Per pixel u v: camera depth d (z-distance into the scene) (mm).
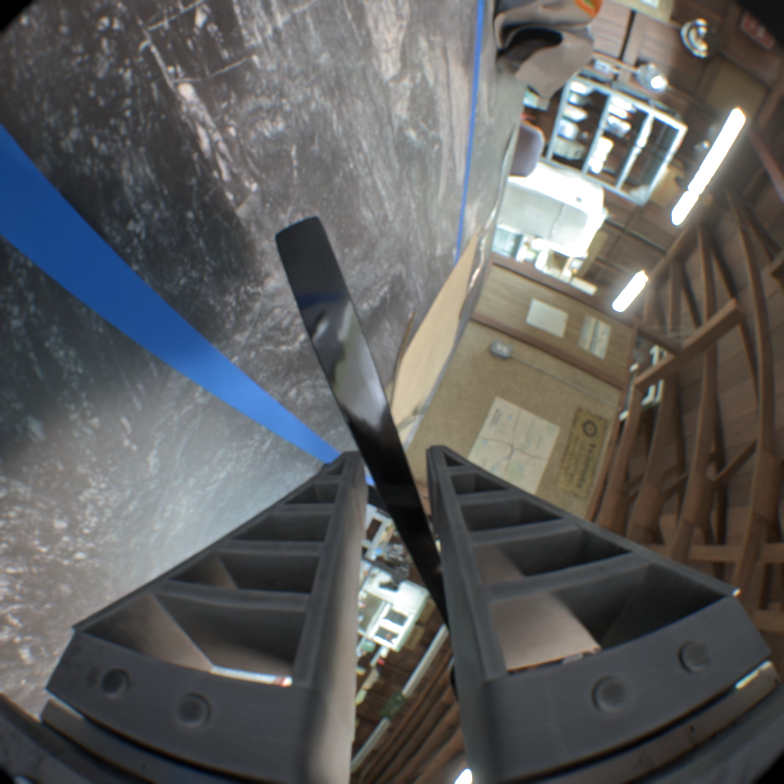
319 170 114
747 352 1913
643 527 2164
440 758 2538
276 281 126
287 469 214
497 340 2227
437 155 207
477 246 535
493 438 2070
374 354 281
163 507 113
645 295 3692
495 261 2471
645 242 3037
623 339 2216
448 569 61
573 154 2413
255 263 110
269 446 179
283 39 62
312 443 236
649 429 3576
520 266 2485
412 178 191
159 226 69
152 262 72
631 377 4188
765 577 1337
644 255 3227
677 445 2901
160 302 80
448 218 305
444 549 67
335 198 133
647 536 3176
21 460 52
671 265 2923
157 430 98
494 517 66
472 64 175
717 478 1658
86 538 78
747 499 1833
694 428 2751
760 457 1112
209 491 140
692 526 1587
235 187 84
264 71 66
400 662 4705
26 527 55
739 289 2039
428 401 819
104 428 77
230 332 114
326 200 128
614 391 2099
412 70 124
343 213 144
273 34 58
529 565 55
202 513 140
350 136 118
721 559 1216
